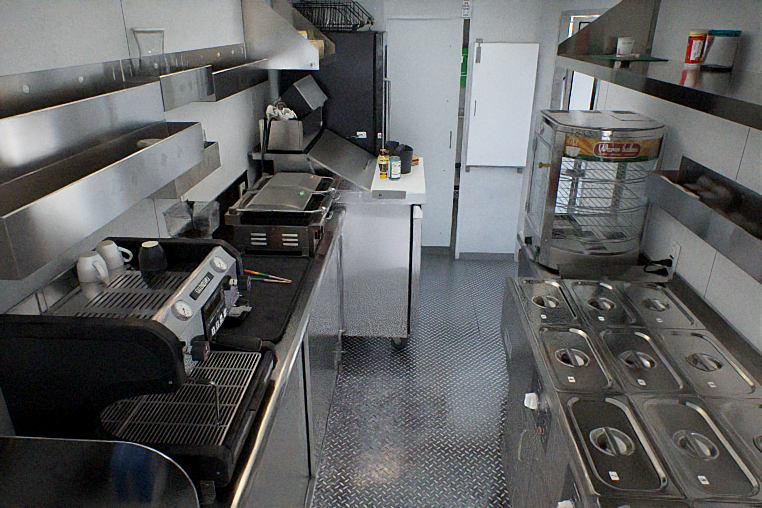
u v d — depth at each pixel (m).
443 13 3.734
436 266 4.309
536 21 3.721
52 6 1.230
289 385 1.823
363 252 2.896
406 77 3.967
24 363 1.003
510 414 2.117
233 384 1.367
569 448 1.189
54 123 1.084
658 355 1.523
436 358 3.137
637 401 1.327
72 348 0.984
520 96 3.802
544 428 1.386
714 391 1.376
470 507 2.179
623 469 1.135
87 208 1.025
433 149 4.162
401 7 3.734
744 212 1.566
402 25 3.832
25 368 1.008
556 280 1.943
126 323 0.970
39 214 0.892
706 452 1.206
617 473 1.125
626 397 1.341
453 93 3.993
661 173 1.960
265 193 2.332
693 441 1.207
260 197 2.279
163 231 1.821
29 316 0.991
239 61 2.571
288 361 1.547
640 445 1.200
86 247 1.386
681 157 1.940
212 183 2.264
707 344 1.576
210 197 2.245
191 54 2.009
